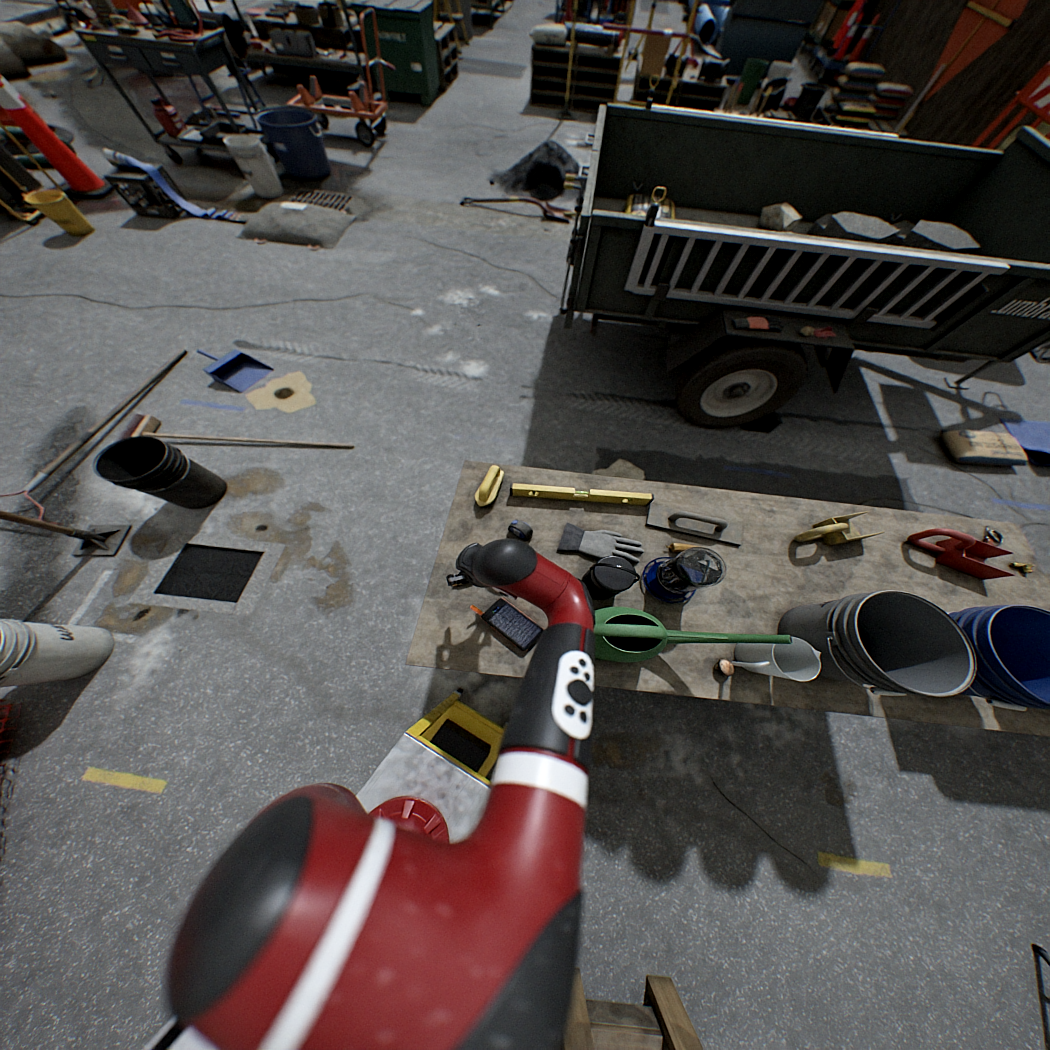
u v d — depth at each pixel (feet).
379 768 2.461
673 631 2.586
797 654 2.566
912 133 15.500
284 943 0.521
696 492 3.538
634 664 2.767
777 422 7.077
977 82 13.130
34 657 4.060
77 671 4.558
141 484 4.939
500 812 0.848
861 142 6.350
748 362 5.612
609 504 3.415
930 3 15.638
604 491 3.281
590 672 1.268
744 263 4.858
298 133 10.150
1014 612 2.479
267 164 9.989
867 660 2.183
